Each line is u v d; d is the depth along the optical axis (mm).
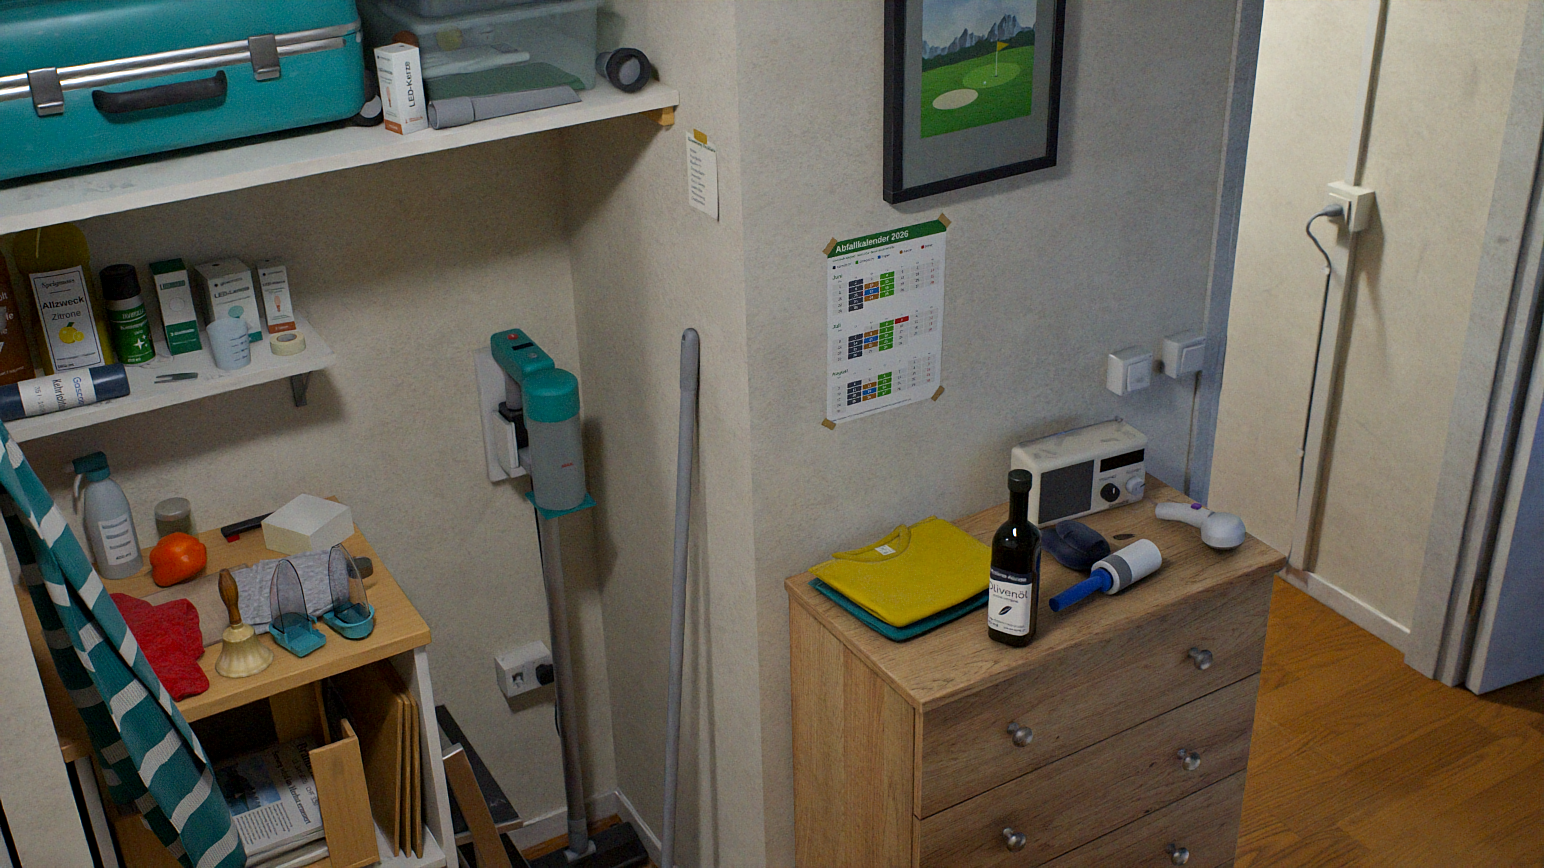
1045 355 2649
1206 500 2992
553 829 3347
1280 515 4095
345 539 2669
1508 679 3693
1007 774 2421
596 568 3154
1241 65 2600
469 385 2854
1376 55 3476
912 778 2344
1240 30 2568
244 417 2665
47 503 1969
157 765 2139
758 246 2277
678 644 2684
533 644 3141
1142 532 2618
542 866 3207
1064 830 2550
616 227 2639
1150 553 2479
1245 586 2540
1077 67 2444
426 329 2770
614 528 3014
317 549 2609
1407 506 3726
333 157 2093
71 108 1970
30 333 2440
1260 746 3552
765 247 2284
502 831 2729
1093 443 2627
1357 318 3712
